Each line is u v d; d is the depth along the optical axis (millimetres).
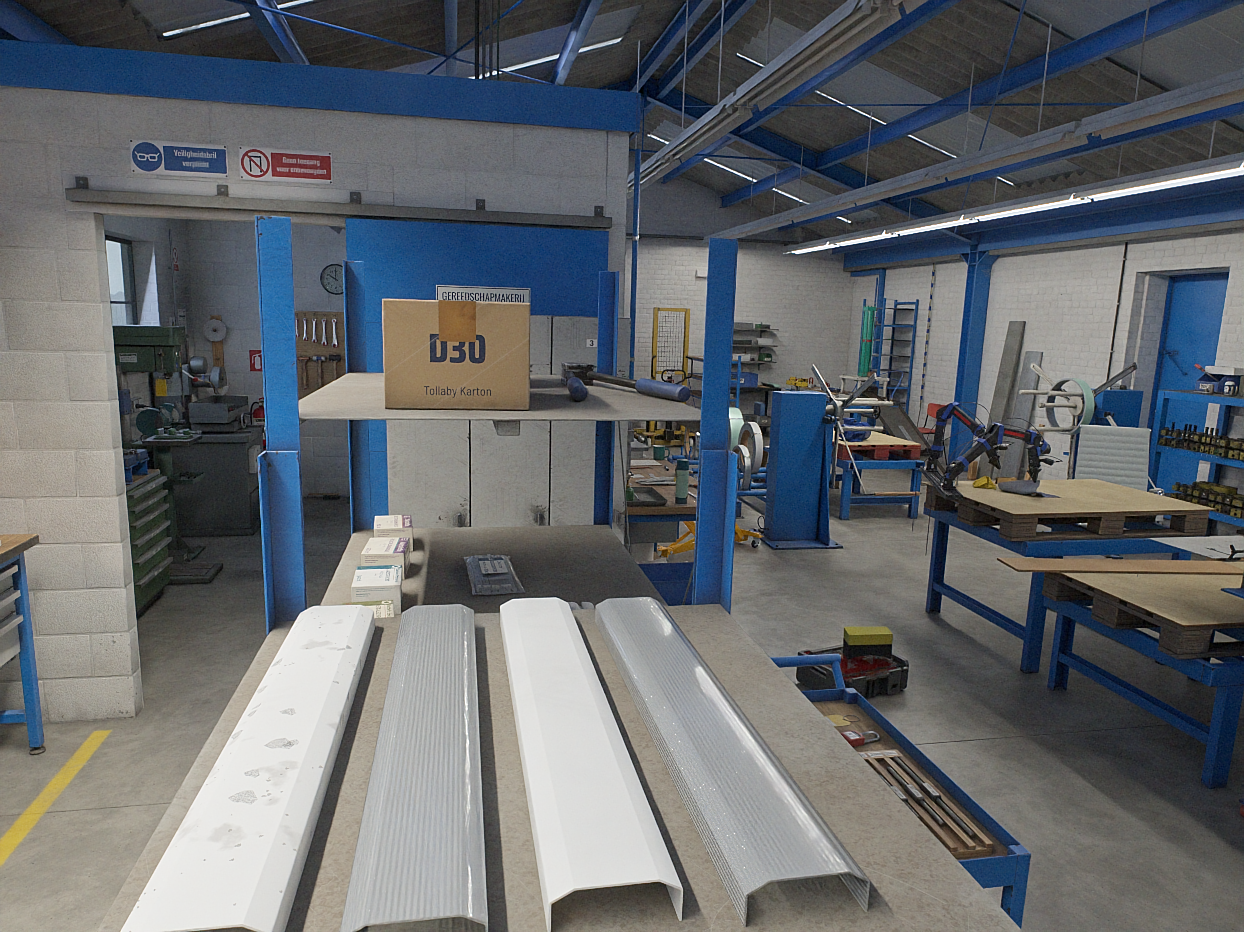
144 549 4830
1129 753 3603
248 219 3378
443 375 1147
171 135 3270
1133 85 5948
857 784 719
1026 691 4194
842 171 9692
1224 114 5559
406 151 3445
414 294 3502
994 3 5607
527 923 543
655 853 570
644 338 13196
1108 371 8359
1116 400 6935
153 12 4259
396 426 3118
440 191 3499
